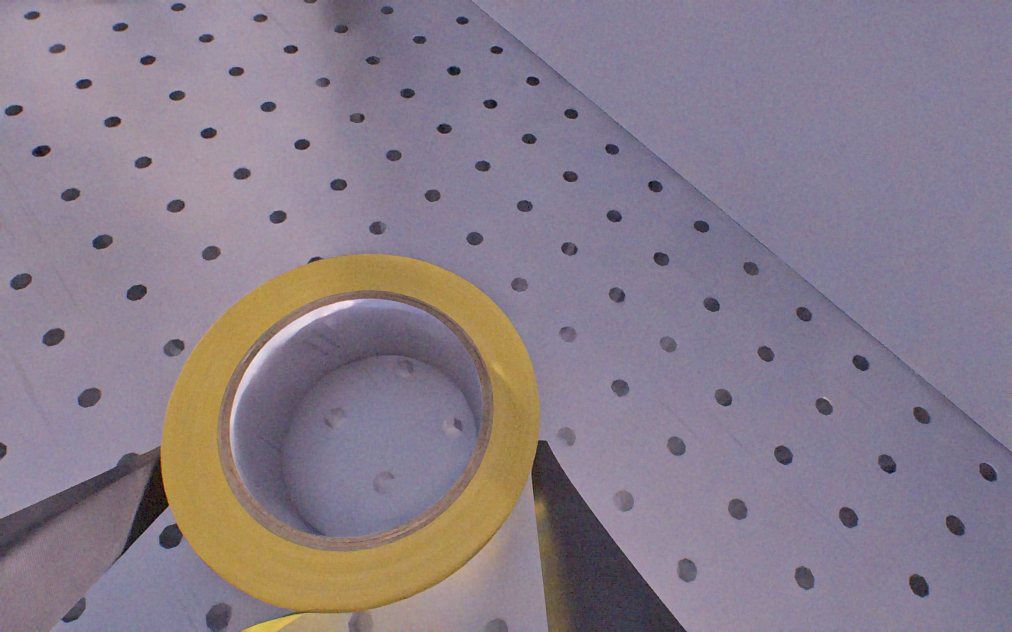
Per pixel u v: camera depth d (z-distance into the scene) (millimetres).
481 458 119
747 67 168
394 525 145
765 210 194
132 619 129
